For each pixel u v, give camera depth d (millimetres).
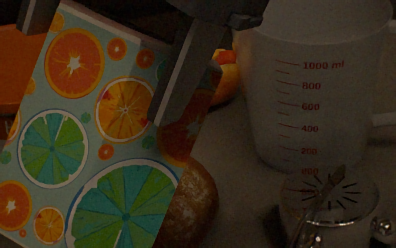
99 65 486
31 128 502
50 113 497
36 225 498
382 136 924
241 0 440
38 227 498
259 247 800
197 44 462
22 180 503
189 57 463
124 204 502
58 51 497
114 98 482
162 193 511
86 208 492
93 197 492
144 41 477
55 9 516
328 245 768
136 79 482
